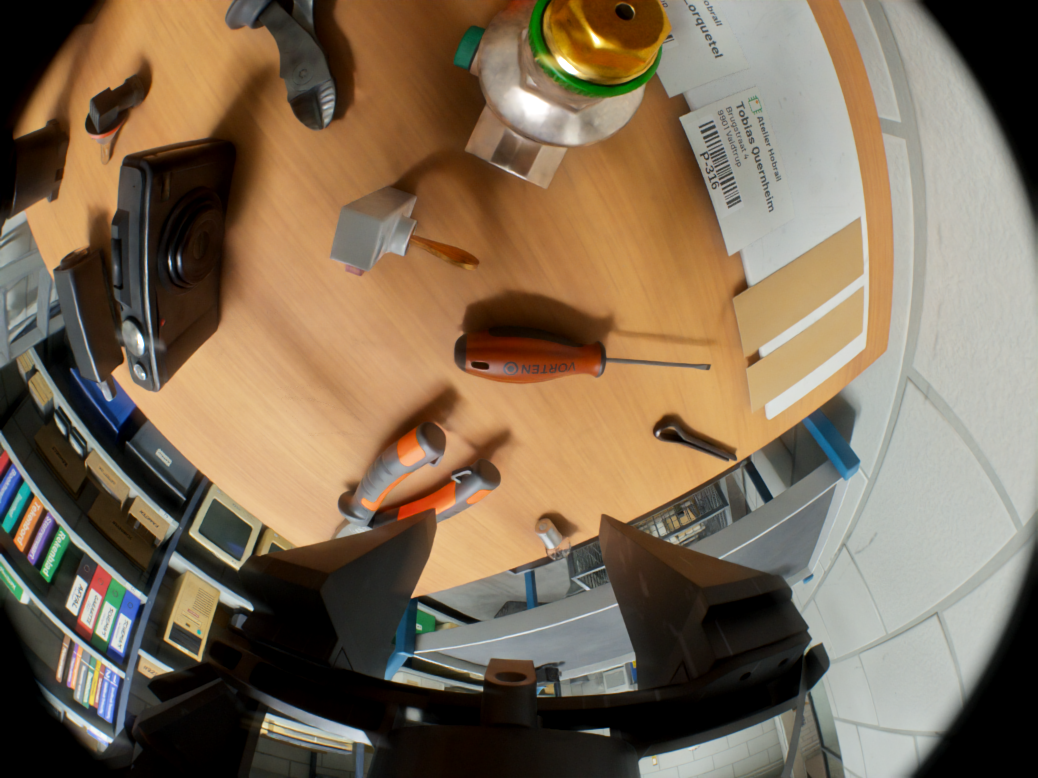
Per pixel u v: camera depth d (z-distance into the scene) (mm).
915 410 193
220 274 153
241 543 1300
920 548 189
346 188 140
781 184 136
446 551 307
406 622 512
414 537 118
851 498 380
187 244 103
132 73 65
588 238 162
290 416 212
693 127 124
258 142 119
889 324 193
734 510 1943
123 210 70
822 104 104
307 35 86
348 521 259
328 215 146
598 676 3909
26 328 421
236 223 140
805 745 1571
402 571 108
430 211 151
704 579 71
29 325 447
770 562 454
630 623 100
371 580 88
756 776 1649
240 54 89
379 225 100
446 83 118
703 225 158
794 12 74
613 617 475
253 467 239
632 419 228
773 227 150
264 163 126
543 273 171
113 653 430
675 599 76
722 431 242
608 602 397
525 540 301
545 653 575
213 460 235
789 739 1361
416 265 165
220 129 110
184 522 1051
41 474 544
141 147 97
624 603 107
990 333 70
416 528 120
